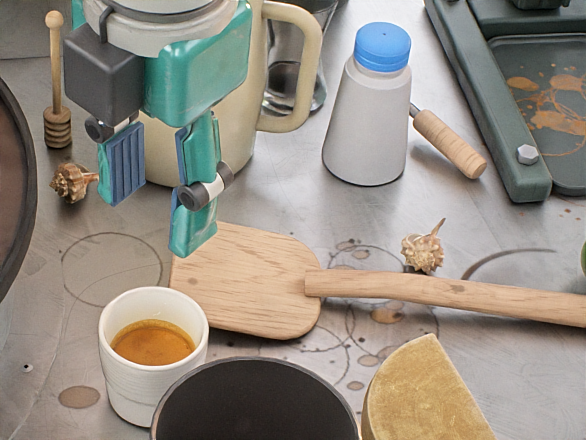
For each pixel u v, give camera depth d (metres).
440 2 1.093
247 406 0.756
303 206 0.947
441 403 0.789
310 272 0.874
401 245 0.923
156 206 0.941
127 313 0.804
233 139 0.931
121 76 0.577
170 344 0.808
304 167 0.976
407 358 0.815
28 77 1.037
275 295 0.873
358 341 0.860
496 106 1.000
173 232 0.676
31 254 0.896
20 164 0.820
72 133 0.992
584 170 0.980
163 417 0.712
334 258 0.912
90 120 0.673
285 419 0.757
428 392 0.795
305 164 0.978
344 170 0.960
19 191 0.803
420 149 0.995
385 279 0.865
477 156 0.964
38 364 0.831
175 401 0.720
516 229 0.939
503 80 1.024
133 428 0.805
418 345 0.823
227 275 0.879
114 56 0.575
